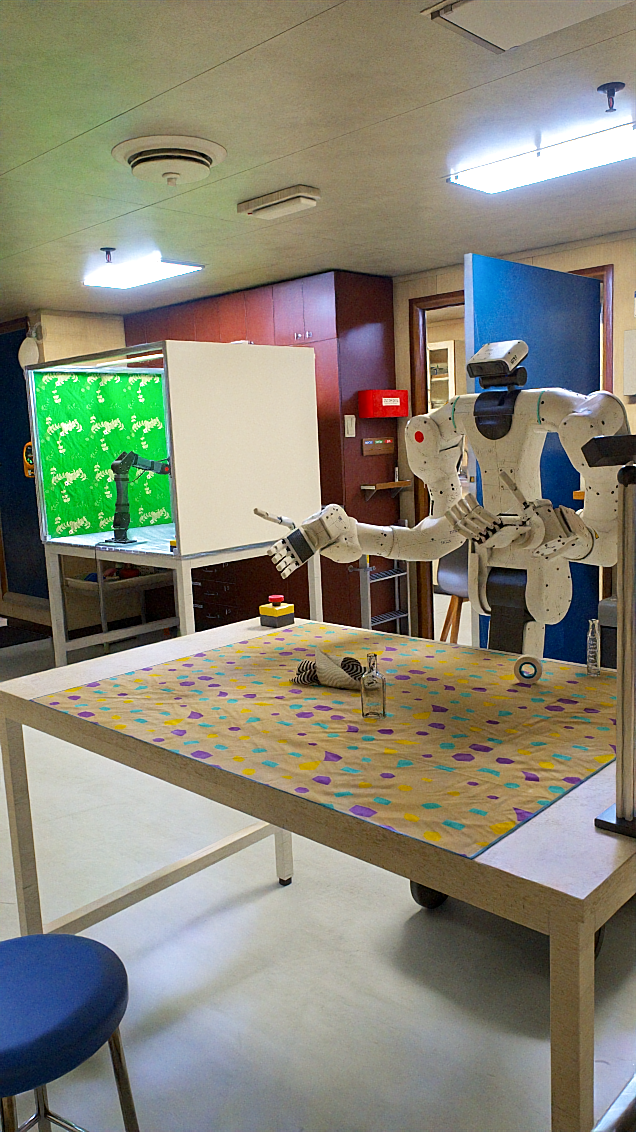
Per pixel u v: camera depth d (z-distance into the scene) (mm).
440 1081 1778
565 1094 1006
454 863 1059
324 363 4758
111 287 4801
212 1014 2016
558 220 3764
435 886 1098
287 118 2395
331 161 2795
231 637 2241
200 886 2593
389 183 3076
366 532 2190
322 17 1820
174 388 3781
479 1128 1655
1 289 4808
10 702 1829
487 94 2287
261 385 4141
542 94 2305
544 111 2432
